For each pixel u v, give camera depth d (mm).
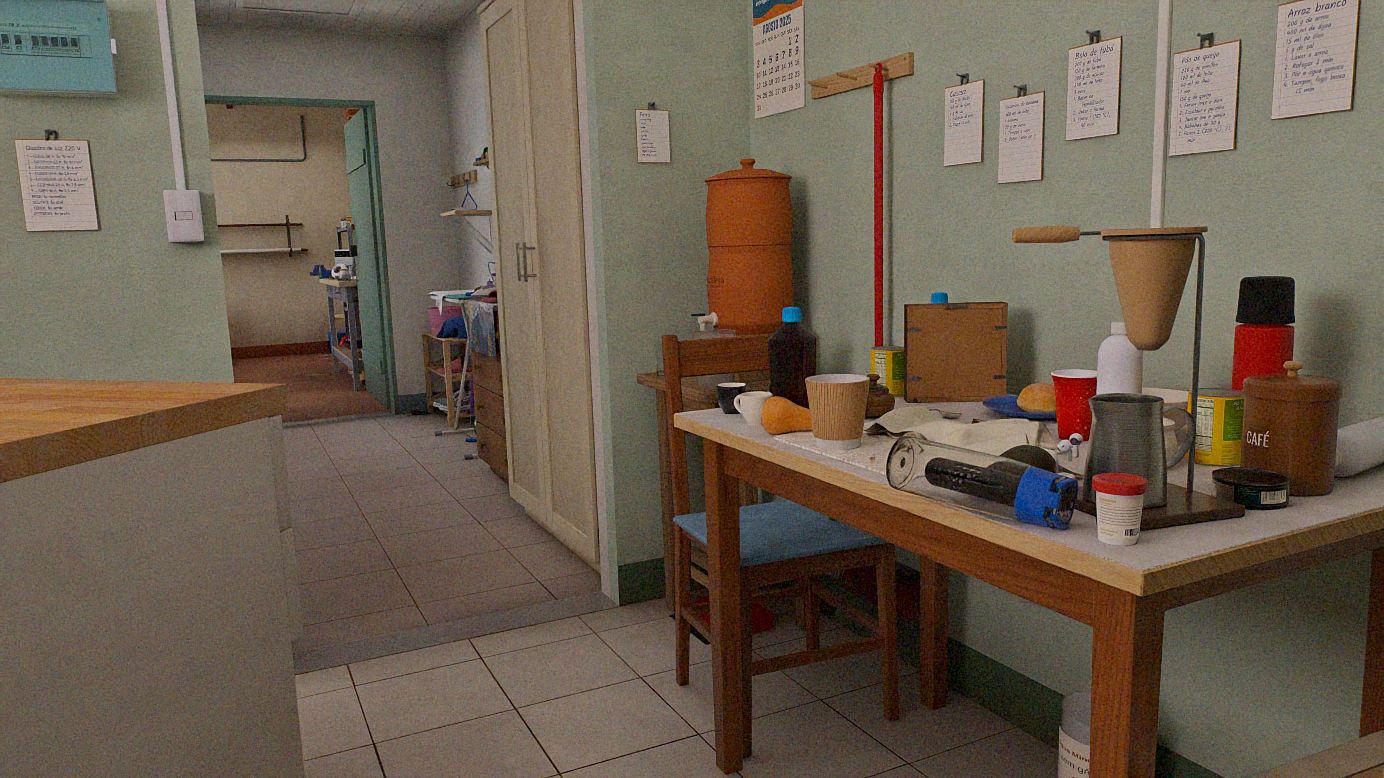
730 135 2910
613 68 2718
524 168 3361
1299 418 1185
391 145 6298
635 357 2859
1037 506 1083
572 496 3260
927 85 2207
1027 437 1468
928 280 2269
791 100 2702
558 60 2968
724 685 1956
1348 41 1388
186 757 1135
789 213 2610
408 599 3053
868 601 2615
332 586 3193
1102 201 1807
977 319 1925
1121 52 1738
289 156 10372
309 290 10630
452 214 5435
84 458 1003
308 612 2967
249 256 10317
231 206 10180
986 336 1929
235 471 1200
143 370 2286
